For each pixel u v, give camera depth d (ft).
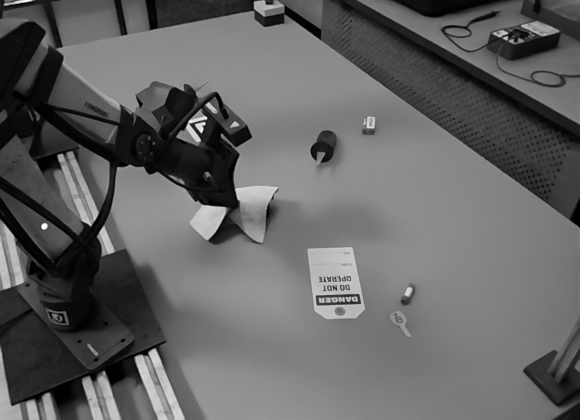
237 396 2.290
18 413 2.231
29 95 1.766
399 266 2.866
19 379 2.207
